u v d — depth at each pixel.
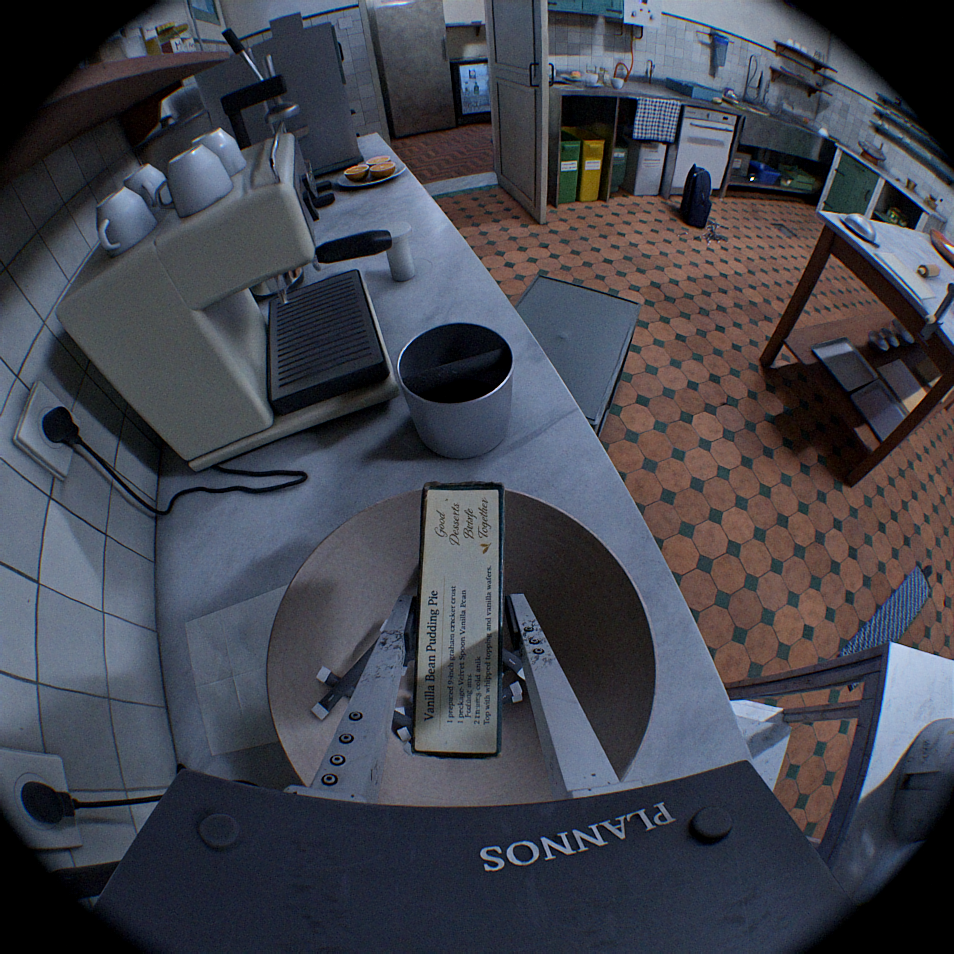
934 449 1.434
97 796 0.206
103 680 0.298
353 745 0.084
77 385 0.375
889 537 1.258
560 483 0.494
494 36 1.641
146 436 0.533
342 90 0.831
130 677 0.343
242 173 0.320
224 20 1.053
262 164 0.324
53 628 0.254
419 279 0.709
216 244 0.295
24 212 0.230
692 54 1.868
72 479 0.345
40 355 0.302
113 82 0.131
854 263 1.008
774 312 1.942
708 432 1.571
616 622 0.310
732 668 1.136
